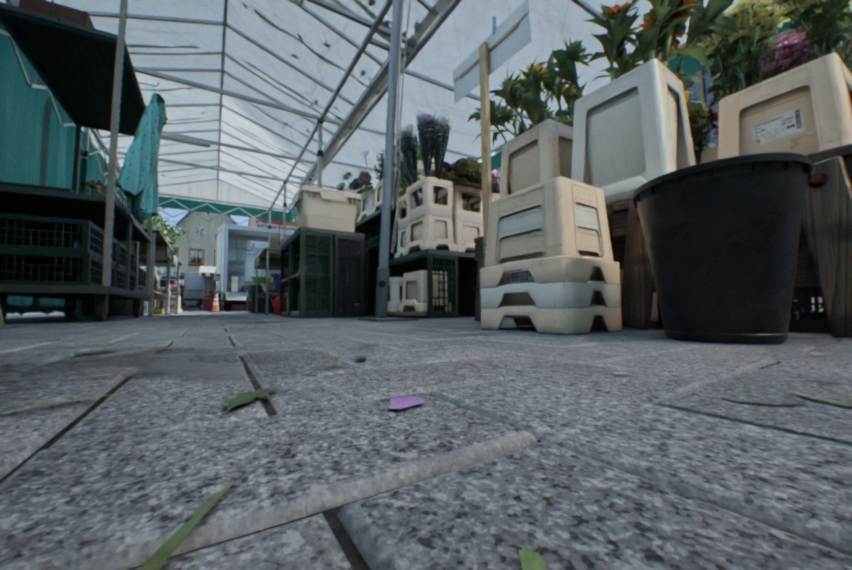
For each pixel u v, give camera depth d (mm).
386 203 1794
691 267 580
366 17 2808
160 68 3546
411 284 2244
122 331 999
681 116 1071
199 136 5205
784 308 535
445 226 2226
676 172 578
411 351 495
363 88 3615
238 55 3595
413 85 3503
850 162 601
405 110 3947
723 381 277
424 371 340
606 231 894
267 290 3989
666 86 968
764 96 909
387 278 1821
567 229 803
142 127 2088
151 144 2178
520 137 1392
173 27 3096
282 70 3649
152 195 2267
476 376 314
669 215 601
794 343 537
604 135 1088
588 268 812
